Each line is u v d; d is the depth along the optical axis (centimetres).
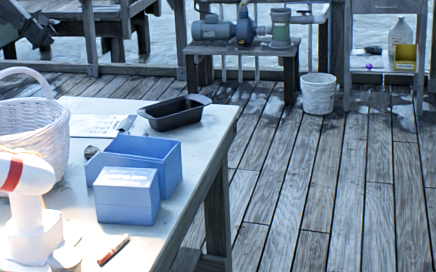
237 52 469.3
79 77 584.3
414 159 366.2
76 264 143.2
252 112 459.9
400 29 444.4
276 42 465.0
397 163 363.7
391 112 442.4
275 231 310.1
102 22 826.9
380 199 328.4
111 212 171.1
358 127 416.3
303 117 441.5
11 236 156.2
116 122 241.2
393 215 313.0
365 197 332.4
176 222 170.1
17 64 623.3
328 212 321.6
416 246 286.9
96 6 858.6
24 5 963.8
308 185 350.5
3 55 923.7
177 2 528.0
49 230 157.5
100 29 831.3
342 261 282.0
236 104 478.4
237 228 316.1
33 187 142.7
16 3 739.2
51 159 188.3
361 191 338.0
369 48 461.9
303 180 355.9
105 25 826.4
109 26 824.5
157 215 173.9
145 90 530.5
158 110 237.3
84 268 153.7
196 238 311.3
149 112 235.7
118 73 579.4
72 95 537.5
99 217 172.8
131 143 197.9
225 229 251.1
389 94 466.1
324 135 409.9
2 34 818.3
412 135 396.6
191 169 198.3
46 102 209.3
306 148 394.4
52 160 189.6
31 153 150.3
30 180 141.5
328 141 400.7
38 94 549.3
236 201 341.4
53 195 191.2
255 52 463.7
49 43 735.9
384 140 393.9
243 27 469.2
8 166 137.8
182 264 248.8
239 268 284.8
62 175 200.2
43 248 156.7
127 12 802.4
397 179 346.2
